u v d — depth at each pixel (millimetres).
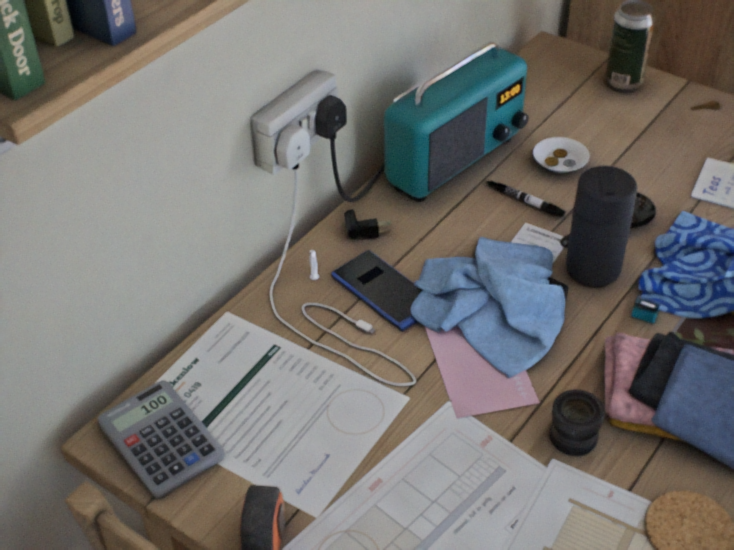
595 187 1380
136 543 1036
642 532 1186
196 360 1391
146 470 1244
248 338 1418
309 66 1460
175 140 1288
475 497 1225
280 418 1317
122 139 1210
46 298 1213
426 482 1242
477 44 1859
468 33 1814
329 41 1476
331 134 1469
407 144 1539
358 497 1229
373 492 1233
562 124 1761
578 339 1404
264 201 1504
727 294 1412
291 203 1565
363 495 1231
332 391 1347
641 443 1277
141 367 1421
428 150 1540
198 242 1413
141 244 1315
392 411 1321
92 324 1300
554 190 1634
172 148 1290
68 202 1179
